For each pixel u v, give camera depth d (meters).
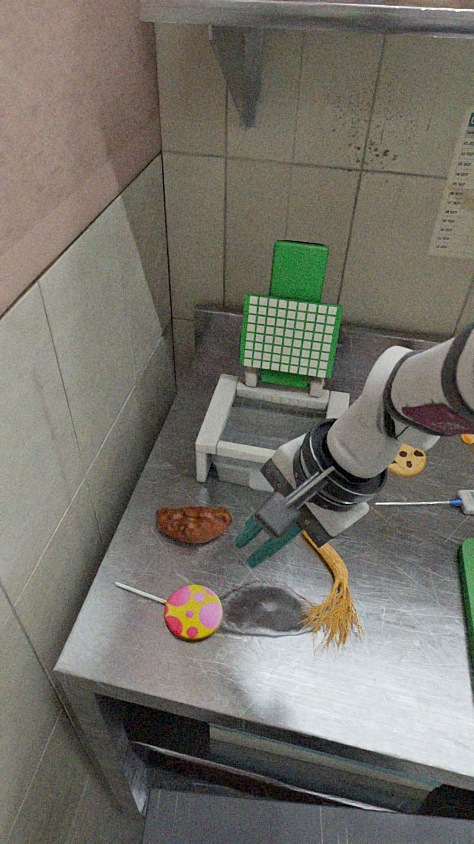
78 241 0.622
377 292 0.913
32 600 0.657
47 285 0.571
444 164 0.763
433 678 0.611
